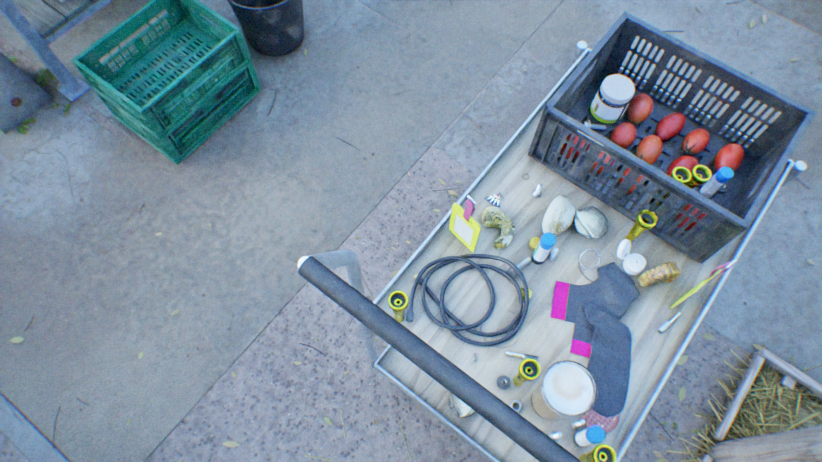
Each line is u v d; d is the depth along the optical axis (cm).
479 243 112.1
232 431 155.8
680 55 113.0
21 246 177.2
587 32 216.4
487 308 106.7
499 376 100.8
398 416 158.1
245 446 154.2
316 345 165.8
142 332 166.7
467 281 108.8
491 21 218.0
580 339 104.3
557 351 103.6
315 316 169.3
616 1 223.2
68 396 159.1
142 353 163.9
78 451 153.3
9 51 208.6
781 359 159.3
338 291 67.8
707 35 216.7
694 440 156.8
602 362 102.2
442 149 194.2
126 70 186.0
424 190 187.3
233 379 161.4
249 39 205.5
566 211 109.5
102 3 190.1
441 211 184.2
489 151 194.1
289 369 162.8
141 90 195.9
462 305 106.9
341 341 166.4
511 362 102.6
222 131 195.7
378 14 219.0
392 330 66.0
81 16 186.8
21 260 175.2
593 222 110.6
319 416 157.7
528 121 122.1
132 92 182.5
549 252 111.6
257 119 198.0
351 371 162.9
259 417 157.3
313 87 204.0
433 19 218.0
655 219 103.1
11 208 182.5
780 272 177.6
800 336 169.4
